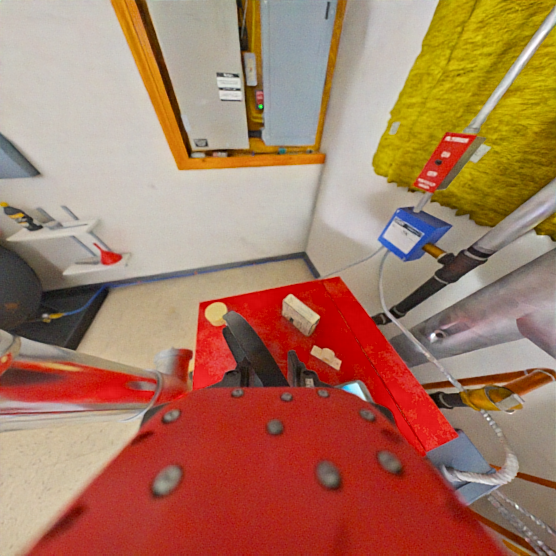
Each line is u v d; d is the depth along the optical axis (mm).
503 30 376
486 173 442
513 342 482
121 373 298
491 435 573
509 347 492
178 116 937
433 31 495
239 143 1002
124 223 1201
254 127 1058
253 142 1116
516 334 280
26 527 698
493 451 576
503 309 276
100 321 1370
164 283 1676
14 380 170
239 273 1797
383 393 354
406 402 343
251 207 1356
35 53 642
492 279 499
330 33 794
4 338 172
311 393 72
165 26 658
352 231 1072
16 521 708
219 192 1204
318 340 433
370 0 688
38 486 774
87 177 958
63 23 613
